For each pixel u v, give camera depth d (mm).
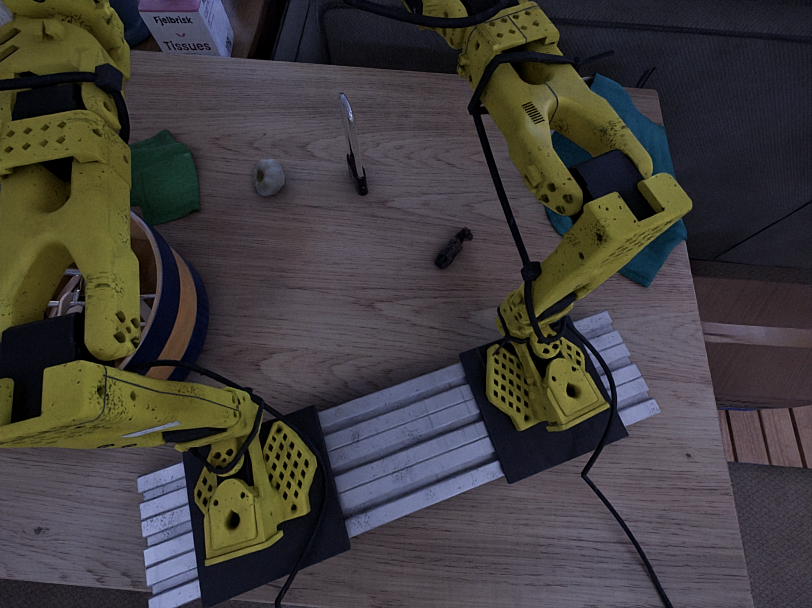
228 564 344
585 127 220
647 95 607
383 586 379
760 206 967
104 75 203
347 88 600
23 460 412
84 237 181
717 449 428
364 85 603
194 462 371
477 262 501
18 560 381
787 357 909
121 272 183
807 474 1118
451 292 486
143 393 186
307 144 562
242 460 311
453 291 487
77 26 218
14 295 175
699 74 652
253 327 466
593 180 197
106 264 178
